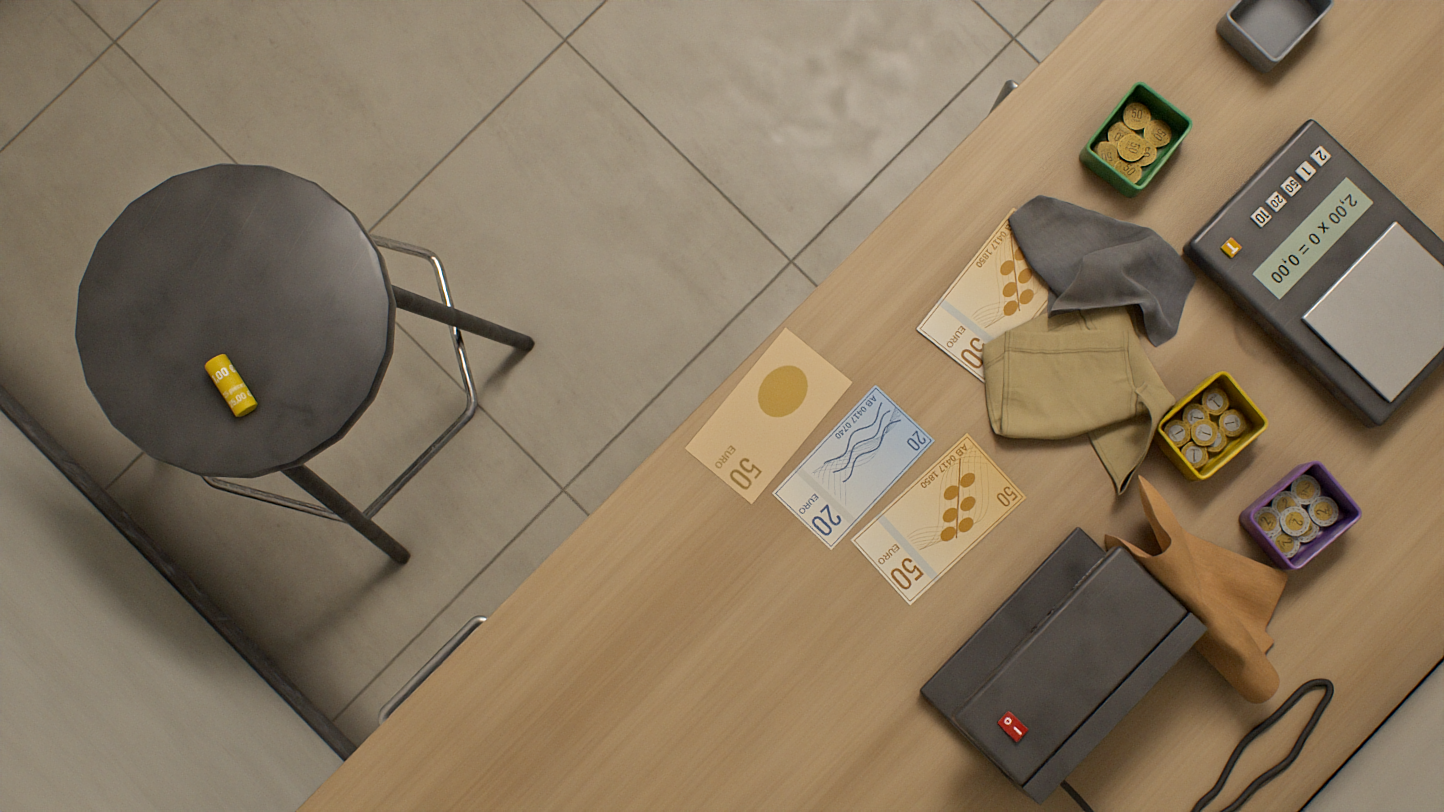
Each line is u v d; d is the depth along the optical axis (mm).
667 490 1604
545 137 2570
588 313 2547
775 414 1610
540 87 2577
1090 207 1630
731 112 2575
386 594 2509
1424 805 1382
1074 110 1638
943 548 1600
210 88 2574
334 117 2571
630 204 2562
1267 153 1635
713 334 2545
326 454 2526
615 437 2531
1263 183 1592
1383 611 1597
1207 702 1589
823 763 1582
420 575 2511
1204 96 1640
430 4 2588
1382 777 1498
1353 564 1601
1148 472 1608
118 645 1995
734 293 2551
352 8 2586
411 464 2281
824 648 1592
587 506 2522
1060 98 1639
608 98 2576
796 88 2579
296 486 2522
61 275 2548
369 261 1885
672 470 1605
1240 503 1605
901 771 1582
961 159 1633
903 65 2583
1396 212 1590
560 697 1586
